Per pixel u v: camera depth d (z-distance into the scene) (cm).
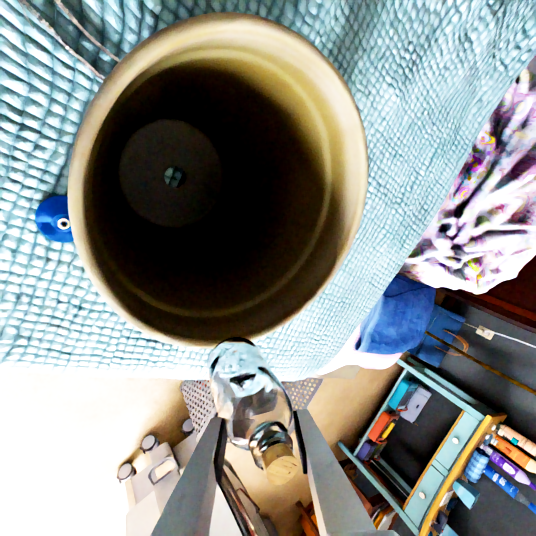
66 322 39.4
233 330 28.3
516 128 80.1
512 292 171.1
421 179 67.6
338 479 10.4
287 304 31.2
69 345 40.7
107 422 126.4
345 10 43.3
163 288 28.8
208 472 11.5
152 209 38.7
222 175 41.9
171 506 9.9
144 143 35.4
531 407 209.3
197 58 20.8
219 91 28.3
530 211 79.7
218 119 34.4
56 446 118.0
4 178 30.6
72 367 42.4
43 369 40.6
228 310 30.7
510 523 210.7
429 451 242.4
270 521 239.6
